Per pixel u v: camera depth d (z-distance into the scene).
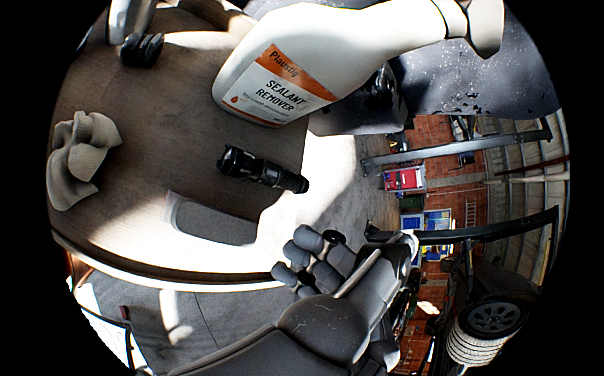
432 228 4.614
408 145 4.619
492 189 3.057
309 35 0.069
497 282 0.577
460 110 0.210
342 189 2.016
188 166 0.112
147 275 0.064
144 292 0.390
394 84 0.227
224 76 0.104
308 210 1.494
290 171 0.190
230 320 0.736
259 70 0.092
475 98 0.160
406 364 1.881
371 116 0.277
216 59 0.132
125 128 0.067
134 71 0.063
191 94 0.114
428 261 4.327
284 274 0.077
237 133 0.152
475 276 1.053
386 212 3.581
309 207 1.509
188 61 0.107
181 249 0.097
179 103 0.106
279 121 0.162
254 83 0.104
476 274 1.100
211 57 0.127
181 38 0.094
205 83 0.125
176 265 0.089
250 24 0.132
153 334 0.279
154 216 0.084
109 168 0.055
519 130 1.514
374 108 0.251
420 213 4.699
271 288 1.056
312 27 0.065
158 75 0.085
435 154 1.876
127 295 0.286
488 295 0.484
